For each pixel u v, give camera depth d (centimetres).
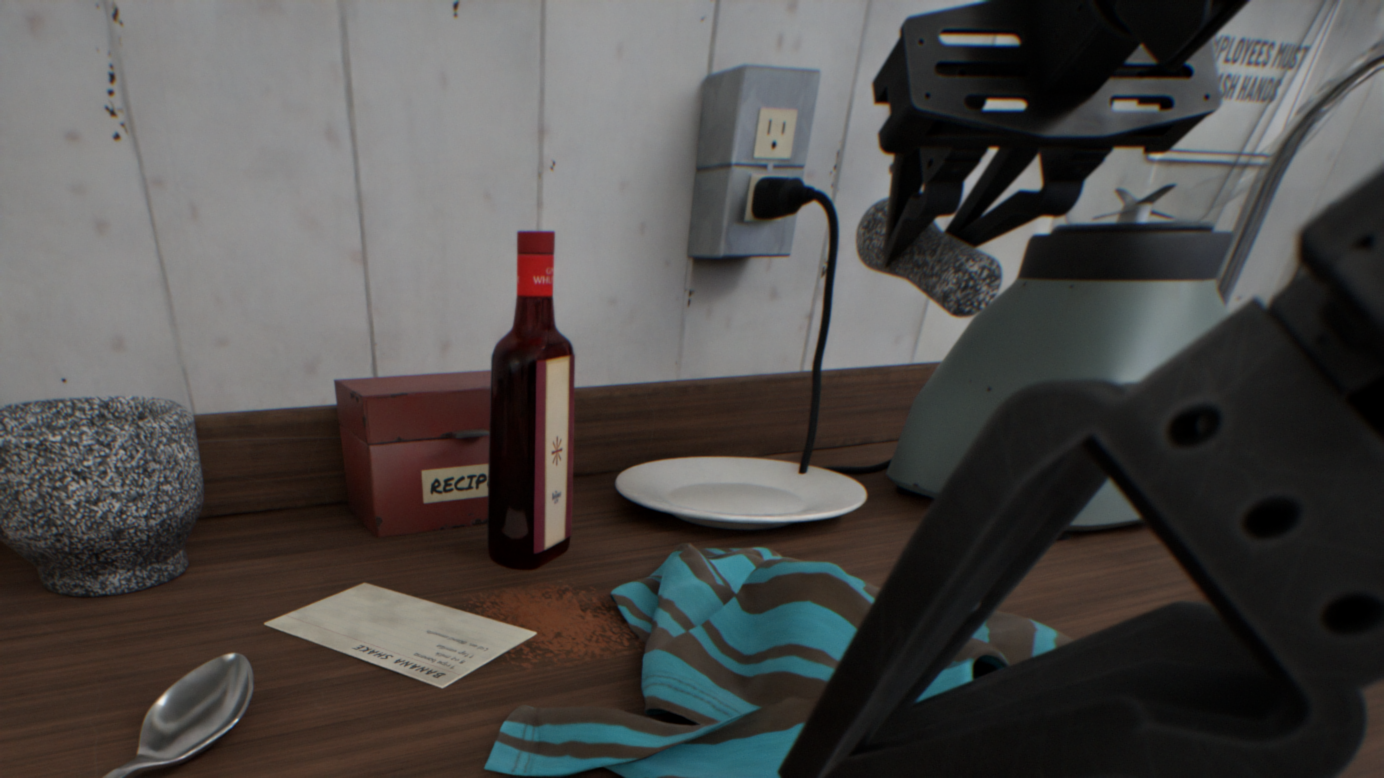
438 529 56.4
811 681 30.6
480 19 52.3
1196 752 9.0
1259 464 7.8
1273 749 8.5
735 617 36.1
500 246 59.8
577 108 57.1
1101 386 8.6
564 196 59.8
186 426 44.5
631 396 67.6
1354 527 7.5
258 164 51.8
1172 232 46.9
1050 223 77.9
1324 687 8.0
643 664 35.8
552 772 29.3
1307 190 88.3
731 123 57.7
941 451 58.1
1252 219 79.7
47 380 53.4
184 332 55.0
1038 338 51.5
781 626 33.2
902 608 11.0
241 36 48.3
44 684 36.8
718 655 34.7
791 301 71.3
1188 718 9.0
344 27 50.0
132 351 54.4
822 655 31.2
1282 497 7.8
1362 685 7.8
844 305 73.6
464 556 51.8
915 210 39.2
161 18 46.5
